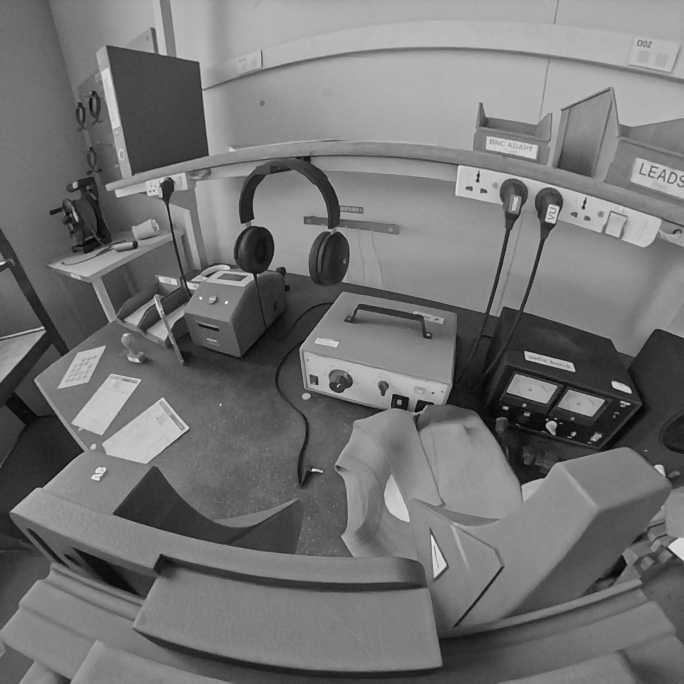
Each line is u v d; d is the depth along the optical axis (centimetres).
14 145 66.8
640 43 23.3
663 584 8.6
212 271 79.7
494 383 37.8
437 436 35.7
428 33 37.7
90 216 90.8
